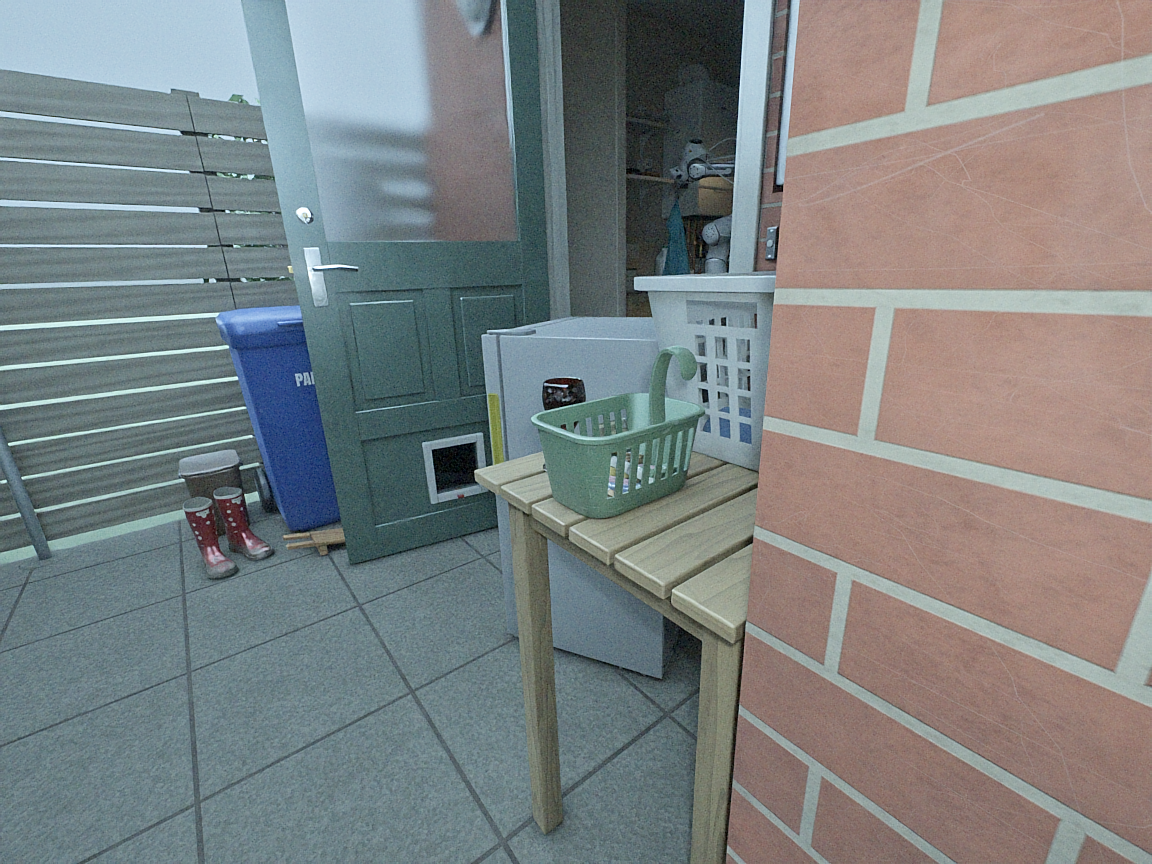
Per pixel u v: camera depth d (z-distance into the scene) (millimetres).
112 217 1899
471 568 1799
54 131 1764
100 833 966
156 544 2030
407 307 1702
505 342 1167
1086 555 207
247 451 2341
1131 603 199
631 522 573
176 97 1933
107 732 1184
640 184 3080
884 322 247
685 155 2554
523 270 1852
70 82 1761
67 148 1791
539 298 1908
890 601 274
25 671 1379
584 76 2205
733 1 2798
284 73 1393
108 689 1309
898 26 219
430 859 906
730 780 509
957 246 219
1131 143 175
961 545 242
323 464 2045
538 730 862
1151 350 181
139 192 1929
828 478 287
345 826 965
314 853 921
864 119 236
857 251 250
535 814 954
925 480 248
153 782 1062
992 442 224
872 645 288
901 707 282
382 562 1854
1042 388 207
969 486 234
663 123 2943
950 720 263
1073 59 181
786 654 336
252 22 1335
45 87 1730
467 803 1000
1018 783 244
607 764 1072
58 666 1394
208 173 2054
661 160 3217
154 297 2023
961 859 274
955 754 265
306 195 1487
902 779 291
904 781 290
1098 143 181
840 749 319
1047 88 188
